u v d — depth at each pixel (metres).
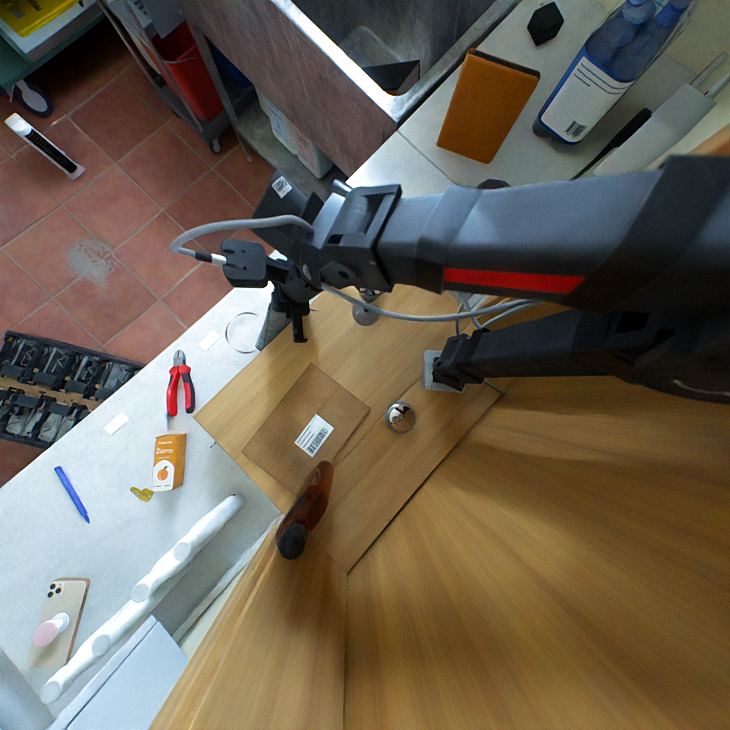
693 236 0.112
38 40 1.516
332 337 0.547
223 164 1.675
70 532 0.564
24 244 1.593
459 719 0.212
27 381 1.359
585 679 0.176
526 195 0.151
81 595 0.542
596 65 0.550
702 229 0.111
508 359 0.277
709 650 0.152
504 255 0.148
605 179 0.135
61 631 0.534
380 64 1.045
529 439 0.374
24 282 1.565
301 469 0.508
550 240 0.136
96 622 0.544
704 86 0.592
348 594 0.448
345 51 1.051
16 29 1.499
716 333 0.127
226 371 0.608
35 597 0.550
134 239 1.606
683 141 0.356
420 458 0.517
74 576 0.554
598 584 0.203
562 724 0.171
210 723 0.204
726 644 0.150
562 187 0.143
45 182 1.642
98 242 1.602
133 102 1.717
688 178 0.117
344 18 1.007
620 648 0.174
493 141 0.630
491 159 0.666
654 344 0.161
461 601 0.275
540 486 0.301
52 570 0.555
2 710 0.563
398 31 0.994
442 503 0.420
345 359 0.541
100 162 1.664
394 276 0.216
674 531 0.195
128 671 0.282
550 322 0.246
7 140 1.672
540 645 0.204
